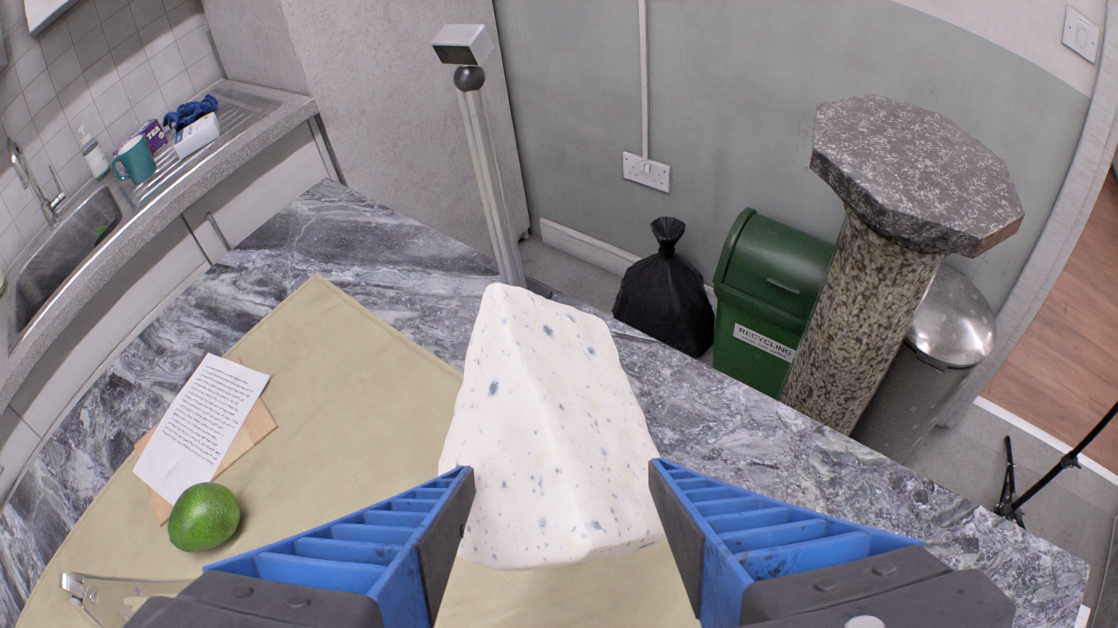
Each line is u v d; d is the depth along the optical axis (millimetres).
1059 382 1325
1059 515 1029
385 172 1320
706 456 499
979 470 1209
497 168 505
